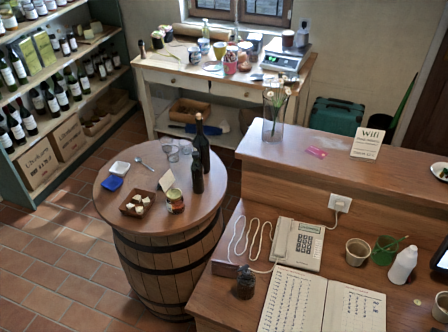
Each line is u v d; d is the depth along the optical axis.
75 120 2.972
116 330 2.062
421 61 2.442
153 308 1.944
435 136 2.742
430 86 2.523
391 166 1.432
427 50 2.386
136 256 1.616
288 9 2.653
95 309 2.162
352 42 2.540
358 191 1.452
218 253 1.522
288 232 1.491
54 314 2.144
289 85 2.336
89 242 2.523
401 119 2.755
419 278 1.411
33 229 2.624
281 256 1.451
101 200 1.547
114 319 2.113
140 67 2.647
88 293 2.238
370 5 2.352
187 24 2.948
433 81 2.495
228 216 2.663
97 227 2.620
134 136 3.420
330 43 2.603
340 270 1.447
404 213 1.432
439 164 1.403
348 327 1.267
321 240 1.498
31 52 2.483
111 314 2.133
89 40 2.921
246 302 1.358
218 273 1.431
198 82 2.561
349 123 2.668
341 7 2.426
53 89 3.028
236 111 3.211
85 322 2.102
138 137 3.407
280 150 1.524
